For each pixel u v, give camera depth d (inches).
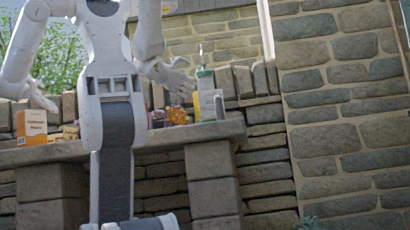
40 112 107.13
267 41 178.50
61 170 103.01
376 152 114.84
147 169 117.57
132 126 84.93
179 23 284.12
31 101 122.36
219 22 282.92
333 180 114.30
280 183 114.74
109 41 89.86
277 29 122.18
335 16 122.30
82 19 90.34
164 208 115.34
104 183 85.82
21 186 102.07
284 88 119.24
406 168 114.00
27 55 85.97
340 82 118.77
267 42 178.42
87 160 110.34
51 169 102.41
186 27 283.50
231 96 120.01
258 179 115.17
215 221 98.19
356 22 121.26
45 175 102.23
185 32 282.87
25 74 86.27
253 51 277.90
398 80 117.90
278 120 118.20
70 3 90.45
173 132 99.75
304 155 115.65
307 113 117.64
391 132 115.55
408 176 113.33
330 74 119.24
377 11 121.54
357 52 119.71
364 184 113.69
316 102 117.95
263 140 117.36
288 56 120.55
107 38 89.95
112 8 92.51
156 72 89.62
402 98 117.14
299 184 114.71
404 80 117.71
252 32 280.24
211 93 113.96
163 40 89.39
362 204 112.72
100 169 85.44
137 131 85.20
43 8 88.83
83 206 111.95
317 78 119.27
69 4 90.40
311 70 119.84
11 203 117.44
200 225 98.21
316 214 112.88
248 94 120.05
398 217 111.59
